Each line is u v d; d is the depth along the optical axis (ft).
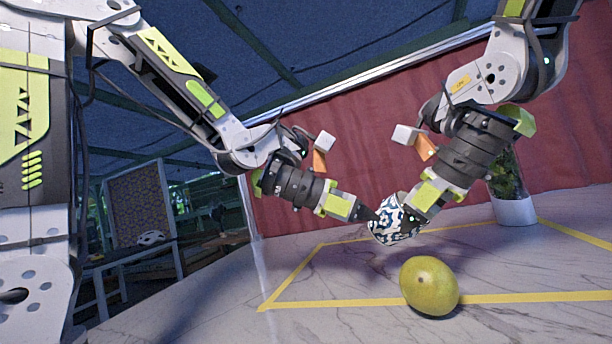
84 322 8.754
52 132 0.614
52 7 0.666
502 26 0.731
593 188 2.019
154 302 1.825
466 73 0.866
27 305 0.525
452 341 0.761
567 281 0.916
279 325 1.091
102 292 6.365
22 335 0.512
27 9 0.634
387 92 2.791
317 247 2.256
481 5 7.503
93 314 9.077
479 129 0.896
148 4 5.539
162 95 0.989
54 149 0.610
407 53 8.096
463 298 0.963
